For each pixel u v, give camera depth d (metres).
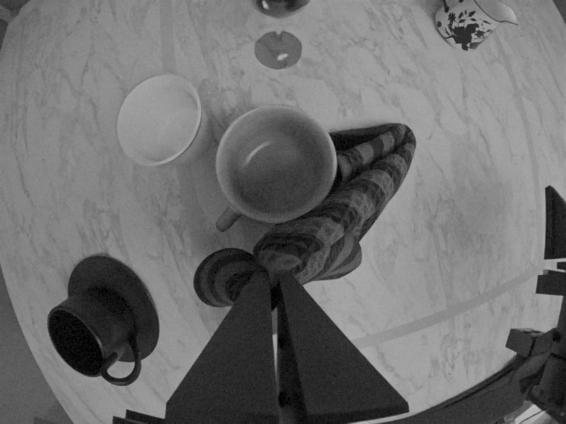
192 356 0.303
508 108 0.296
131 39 0.269
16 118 0.265
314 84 0.285
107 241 0.288
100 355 0.257
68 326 0.246
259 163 0.282
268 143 0.281
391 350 0.313
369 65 0.285
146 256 0.291
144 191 0.286
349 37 0.282
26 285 0.286
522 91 0.295
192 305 0.298
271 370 0.051
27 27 0.248
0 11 0.185
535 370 0.298
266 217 0.212
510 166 0.302
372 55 0.285
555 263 0.321
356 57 0.284
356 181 0.194
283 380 0.077
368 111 0.290
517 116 0.298
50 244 0.284
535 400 0.265
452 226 0.304
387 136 0.242
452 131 0.295
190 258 0.294
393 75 0.287
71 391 0.302
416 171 0.297
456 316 0.314
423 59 0.287
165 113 0.260
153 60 0.274
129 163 0.283
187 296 0.297
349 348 0.062
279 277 0.122
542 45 0.290
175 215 0.289
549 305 0.327
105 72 0.271
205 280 0.197
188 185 0.287
